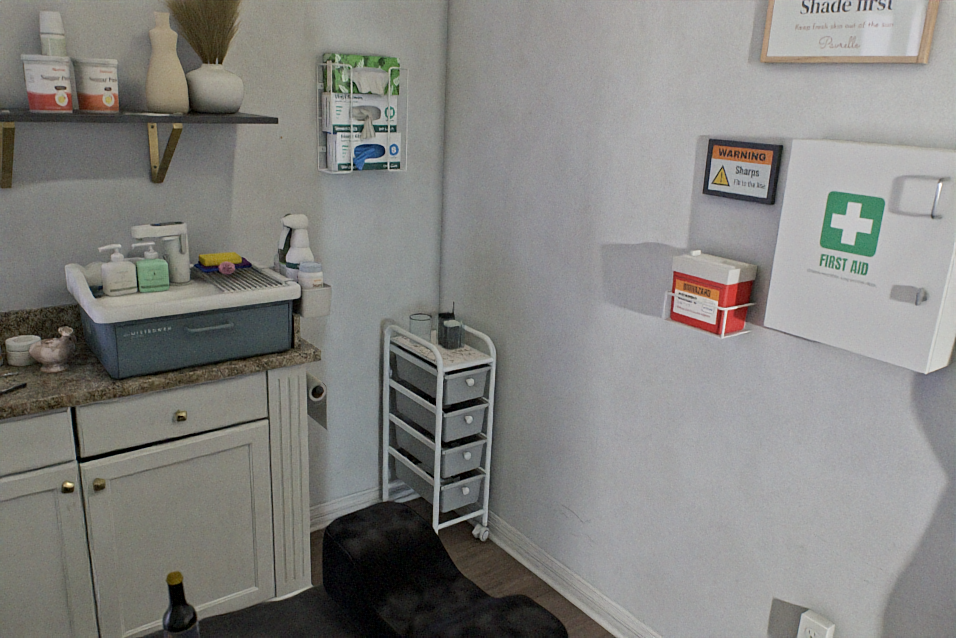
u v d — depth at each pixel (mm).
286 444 2255
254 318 2097
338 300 2796
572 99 2320
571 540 2615
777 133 1802
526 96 2483
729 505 2063
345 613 1467
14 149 2081
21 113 1841
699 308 1906
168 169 2330
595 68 2229
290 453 2276
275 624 1449
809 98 1728
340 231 2729
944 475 1608
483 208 2749
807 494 1871
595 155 2277
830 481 1817
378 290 2887
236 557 2261
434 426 2765
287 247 2303
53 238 2193
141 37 2194
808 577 1901
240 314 2069
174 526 2116
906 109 1567
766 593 2007
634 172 2166
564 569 2657
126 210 2289
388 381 2941
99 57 2144
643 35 2074
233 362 2091
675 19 1985
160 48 2071
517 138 2548
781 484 1925
